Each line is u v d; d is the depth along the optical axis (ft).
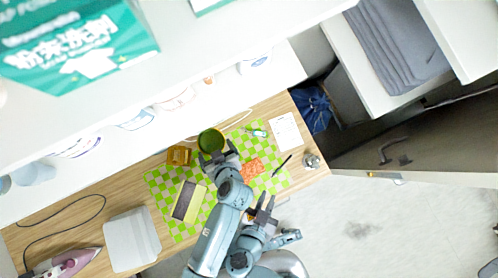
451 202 6.471
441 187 6.501
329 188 6.501
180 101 1.979
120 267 3.232
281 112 3.727
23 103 1.137
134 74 1.147
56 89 1.074
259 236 2.171
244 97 2.208
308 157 3.494
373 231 6.416
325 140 6.597
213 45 1.158
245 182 3.614
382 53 2.398
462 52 1.493
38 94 1.140
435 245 6.388
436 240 6.398
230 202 2.000
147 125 2.161
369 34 2.416
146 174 3.655
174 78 1.146
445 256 6.367
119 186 3.645
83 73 1.051
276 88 2.214
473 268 6.344
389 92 2.548
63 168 2.161
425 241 6.396
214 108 2.201
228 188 2.002
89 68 1.037
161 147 2.175
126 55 1.061
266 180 3.641
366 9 2.290
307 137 3.698
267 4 1.173
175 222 3.601
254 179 3.647
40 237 3.590
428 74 2.076
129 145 2.176
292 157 3.676
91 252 3.415
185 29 1.164
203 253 1.890
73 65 0.978
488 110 3.320
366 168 3.486
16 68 0.867
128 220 3.279
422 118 5.430
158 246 3.449
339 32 2.662
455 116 3.968
